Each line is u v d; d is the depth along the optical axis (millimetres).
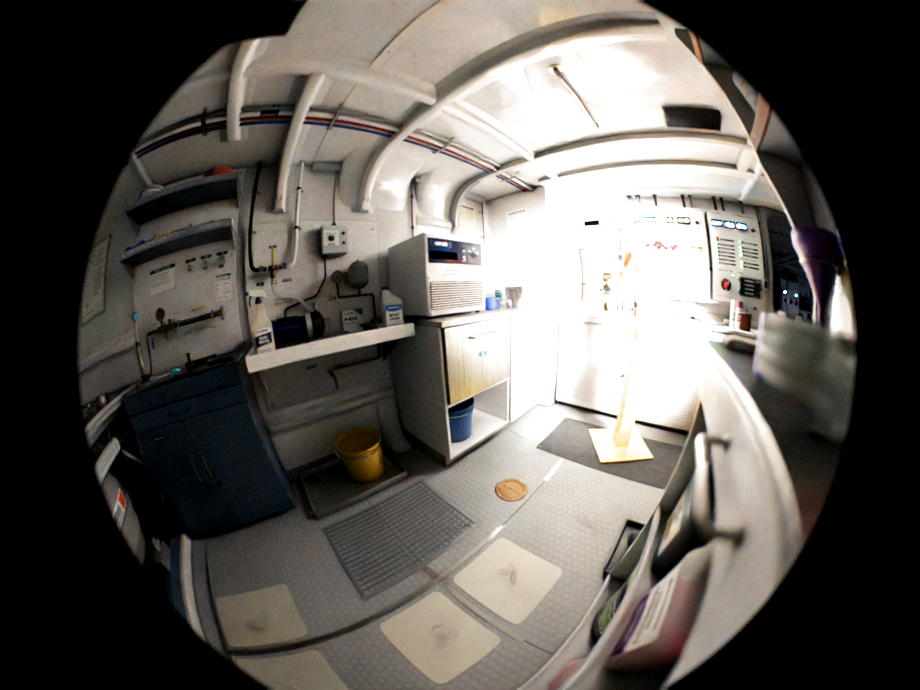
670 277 1444
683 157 696
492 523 955
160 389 387
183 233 421
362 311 1347
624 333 1546
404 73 452
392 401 1659
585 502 990
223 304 786
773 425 62
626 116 581
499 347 1497
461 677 225
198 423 541
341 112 595
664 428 1428
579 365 1871
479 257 1445
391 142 908
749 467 72
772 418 69
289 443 1140
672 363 1298
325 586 533
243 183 693
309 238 1077
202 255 631
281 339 955
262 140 537
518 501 1081
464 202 1873
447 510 1049
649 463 1132
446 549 814
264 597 340
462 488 1209
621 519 817
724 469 117
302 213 1021
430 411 1382
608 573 553
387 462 1420
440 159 1230
